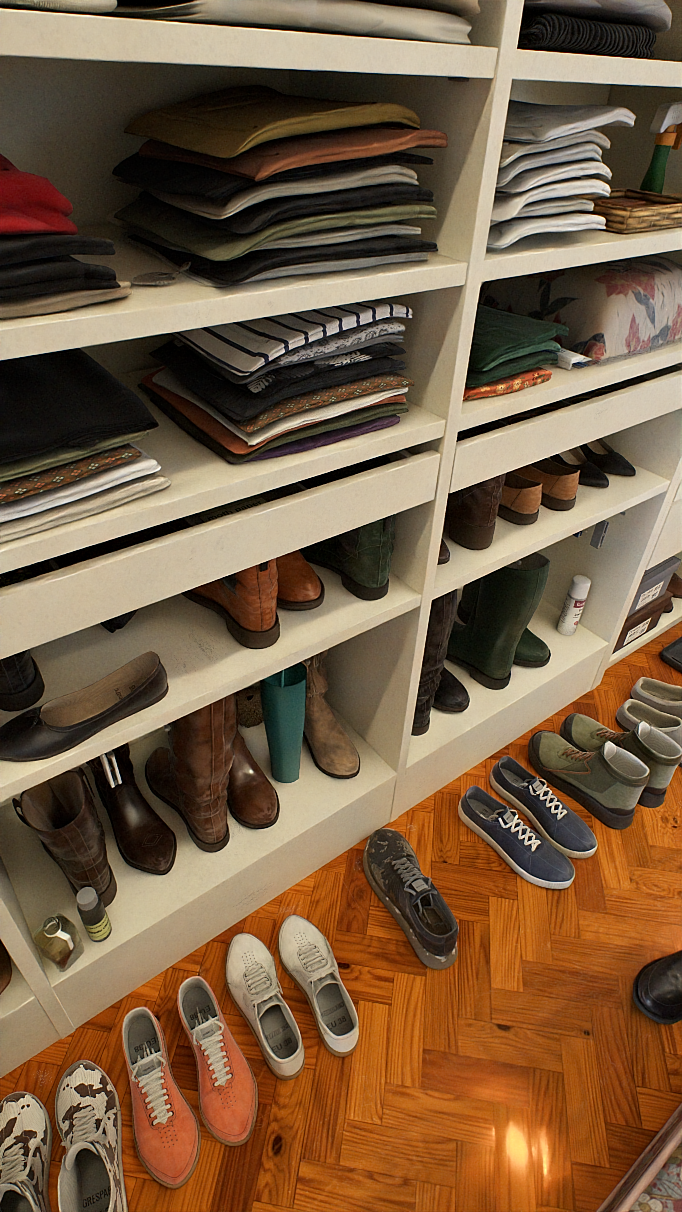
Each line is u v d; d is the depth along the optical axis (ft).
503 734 5.579
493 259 2.748
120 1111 3.637
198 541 2.590
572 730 5.693
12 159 2.665
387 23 2.021
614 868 4.898
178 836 4.283
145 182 2.492
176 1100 3.584
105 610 2.498
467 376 3.309
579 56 2.475
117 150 2.862
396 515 3.658
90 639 3.338
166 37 1.694
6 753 2.712
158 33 1.680
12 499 2.120
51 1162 3.475
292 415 2.666
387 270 2.516
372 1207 3.388
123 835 4.093
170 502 2.428
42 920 3.835
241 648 3.332
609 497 4.687
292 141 2.312
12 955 3.229
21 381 2.452
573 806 5.301
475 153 2.475
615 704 6.185
